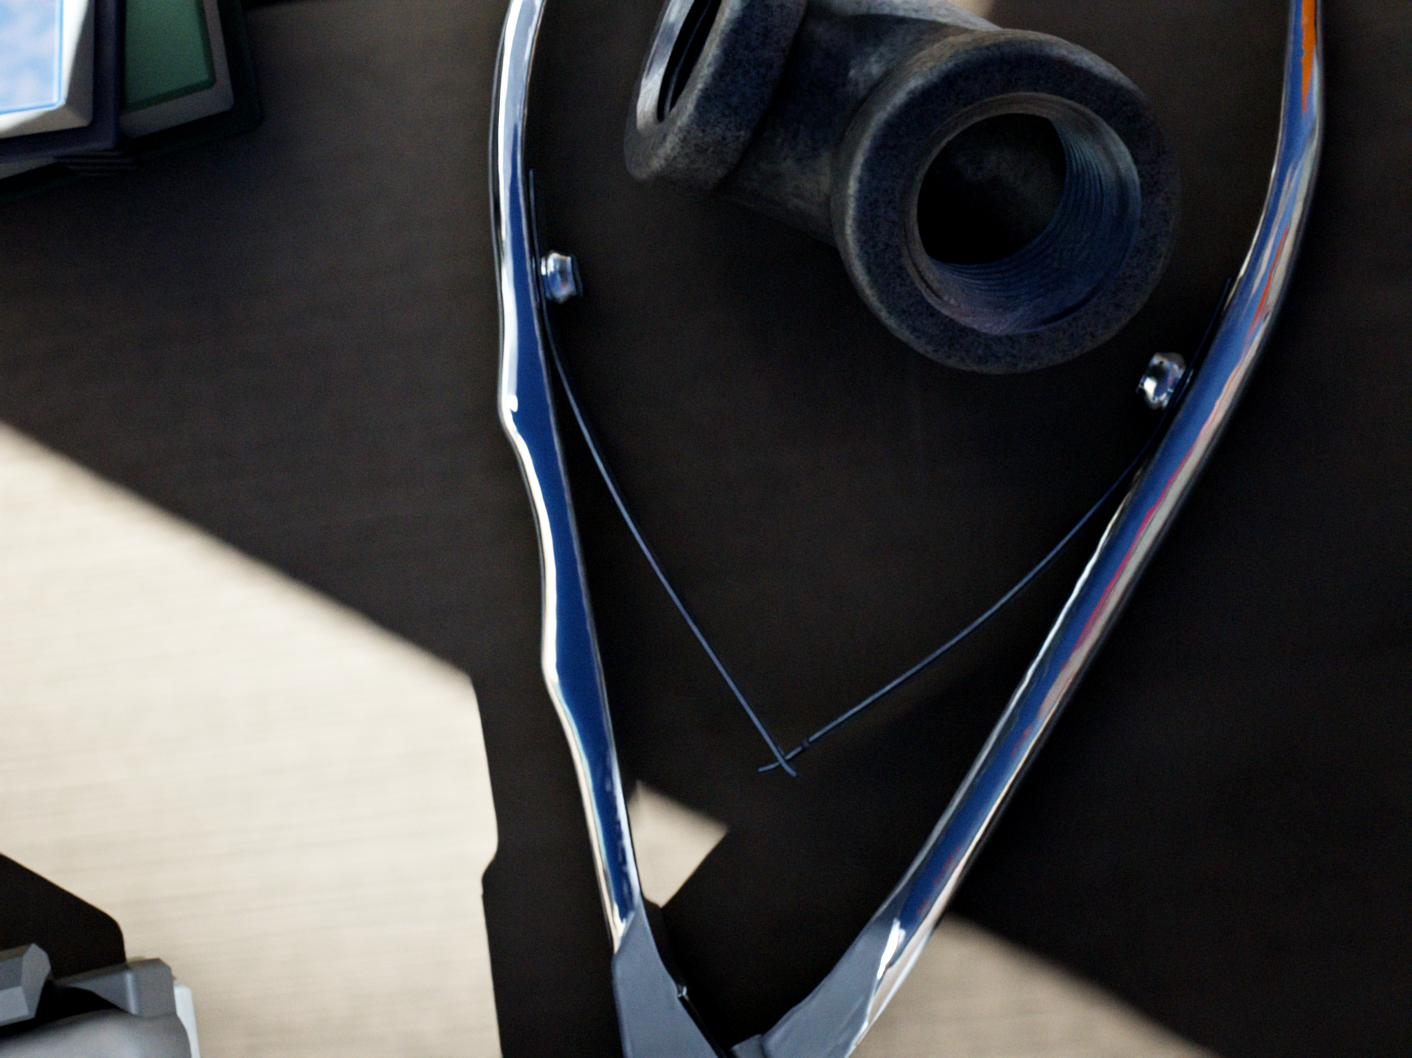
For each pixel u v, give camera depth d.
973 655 0.172
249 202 0.202
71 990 0.167
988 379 0.180
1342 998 0.158
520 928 0.173
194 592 0.190
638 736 0.176
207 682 0.186
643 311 0.189
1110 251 0.159
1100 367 0.178
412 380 0.192
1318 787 0.163
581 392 0.188
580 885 0.173
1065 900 0.164
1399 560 0.168
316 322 0.196
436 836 0.177
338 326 0.196
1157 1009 0.160
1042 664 0.164
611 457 0.185
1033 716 0.163
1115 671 0.169
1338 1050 0.157
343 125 0.203
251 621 0.188
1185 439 0.168
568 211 0.195
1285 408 0.174
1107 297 0.159
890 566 0.176
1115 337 0.179
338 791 0.180
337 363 0.194
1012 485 0.177
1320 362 0.174
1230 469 0.173
